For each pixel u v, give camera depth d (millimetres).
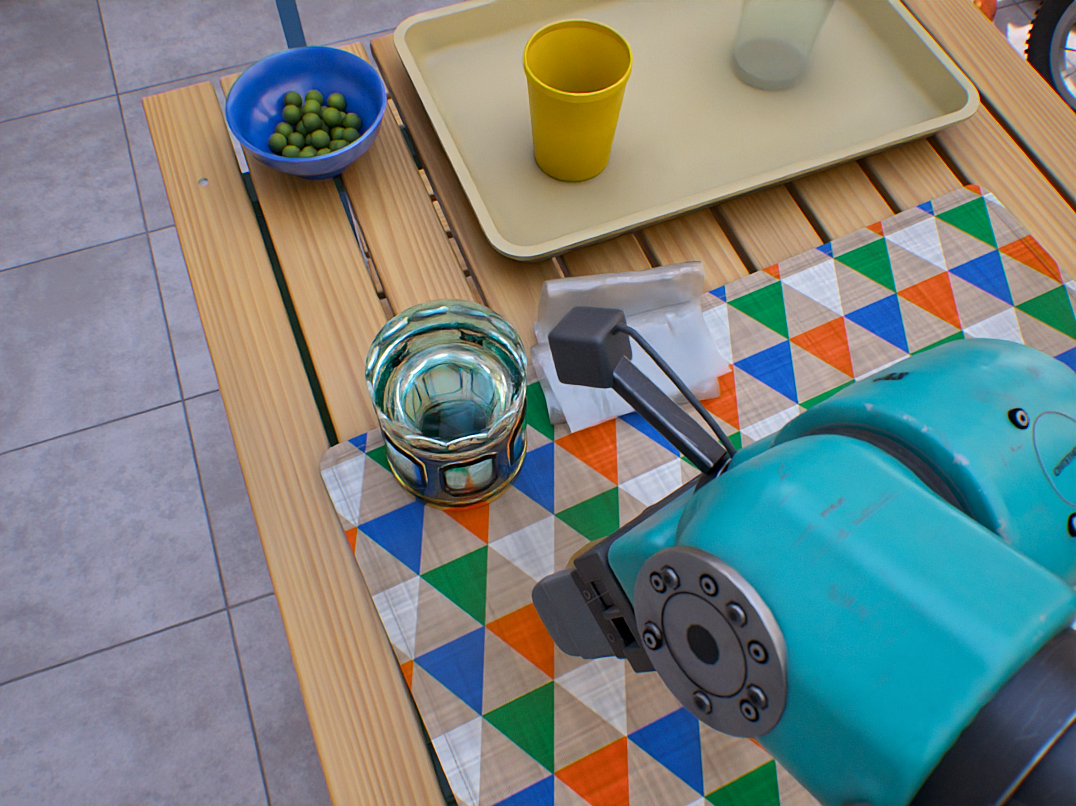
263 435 577
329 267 639
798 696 216
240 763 1165
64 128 1673
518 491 556
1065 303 623
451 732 490
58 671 1217
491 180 671
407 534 543
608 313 362
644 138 692
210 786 1152
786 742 224
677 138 692
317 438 576
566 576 402
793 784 479
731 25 750
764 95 713
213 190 671
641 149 686
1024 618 203
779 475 234
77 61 1754
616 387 363
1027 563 217
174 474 1352
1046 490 253
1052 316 618
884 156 690
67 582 1274
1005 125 711
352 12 1823
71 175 1621
